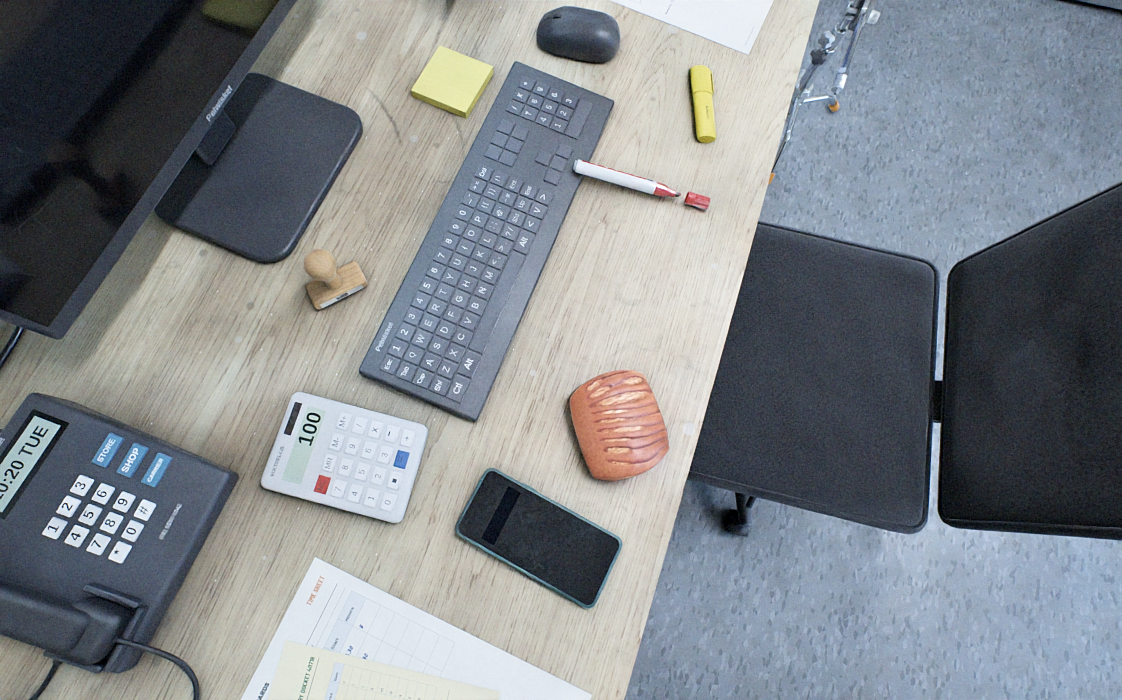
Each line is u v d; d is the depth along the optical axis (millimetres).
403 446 561
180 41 490
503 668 518
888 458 836
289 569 540
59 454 519
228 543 546
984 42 1637
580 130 664
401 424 567
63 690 511
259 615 529
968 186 1505
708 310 619
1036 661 1190
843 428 851
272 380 592
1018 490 692
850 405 864
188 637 523
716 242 642
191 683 513
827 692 1167
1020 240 786
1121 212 658
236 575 538
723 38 722
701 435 844
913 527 826
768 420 856
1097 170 1521
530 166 649
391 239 638
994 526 721
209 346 601
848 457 837
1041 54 1625
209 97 541
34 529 504
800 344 889
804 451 843
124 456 528
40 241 444
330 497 544
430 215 647
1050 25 1653
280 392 588
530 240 623
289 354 600
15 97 393
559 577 531
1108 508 597
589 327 612
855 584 1226
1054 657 1192
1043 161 1528
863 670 1179
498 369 587
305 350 601
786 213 1477
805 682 1172
